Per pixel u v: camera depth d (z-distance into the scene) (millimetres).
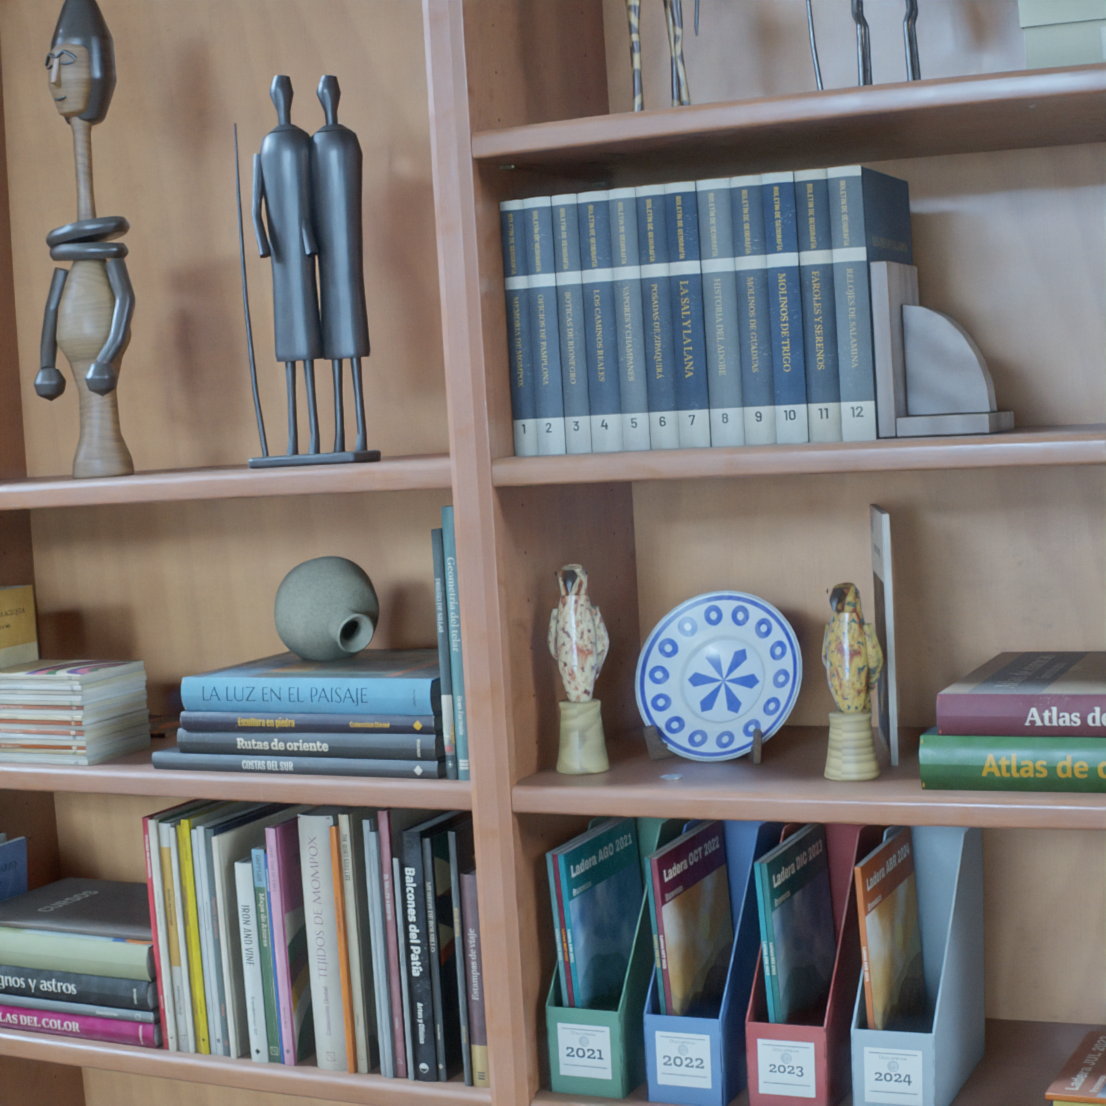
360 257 2202
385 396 2478
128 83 2597
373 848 2139
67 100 2314
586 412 2016
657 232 1955
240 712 2208
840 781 1942
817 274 1887
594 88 2259
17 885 2571
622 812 1979
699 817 1942
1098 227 2061
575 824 2191
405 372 2461
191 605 2649
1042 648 2146
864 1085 1931
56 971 2373
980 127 1900
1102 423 2076
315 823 2173
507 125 2052
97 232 2318
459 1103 2107
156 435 2642
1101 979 2157
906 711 2225
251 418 2571
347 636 2371
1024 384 2120
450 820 2181
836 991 1975
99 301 2331
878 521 2028
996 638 2168
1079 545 2114
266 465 2248
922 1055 1900
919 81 1757
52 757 2336
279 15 2481
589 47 2248
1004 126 1897
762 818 1912
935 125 1875
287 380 2244
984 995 2093
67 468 2717
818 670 2267
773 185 1893
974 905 2044
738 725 2107
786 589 2273
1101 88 1681
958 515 2171
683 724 2131
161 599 2671
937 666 2203
